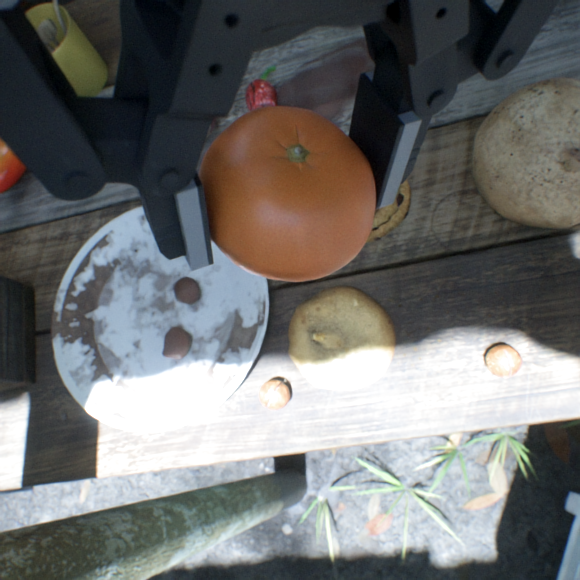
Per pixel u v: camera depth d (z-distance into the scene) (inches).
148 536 21.93
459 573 44.73
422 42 4.31
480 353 16.69
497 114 15.48
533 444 45.83
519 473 45.54
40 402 20.23
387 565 46.33
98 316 20.34
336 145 5.79
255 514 34.93
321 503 48.22
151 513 23.24
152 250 20.47
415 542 46.23
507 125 15.07
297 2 3.82
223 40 3.55
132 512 22.24
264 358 18.43
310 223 5.48
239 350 18.32
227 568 49.64
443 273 17.61
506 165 15.11
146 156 4.36
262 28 3.88
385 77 5.53
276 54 21.53
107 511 21.35
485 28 5.14
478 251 17.52
